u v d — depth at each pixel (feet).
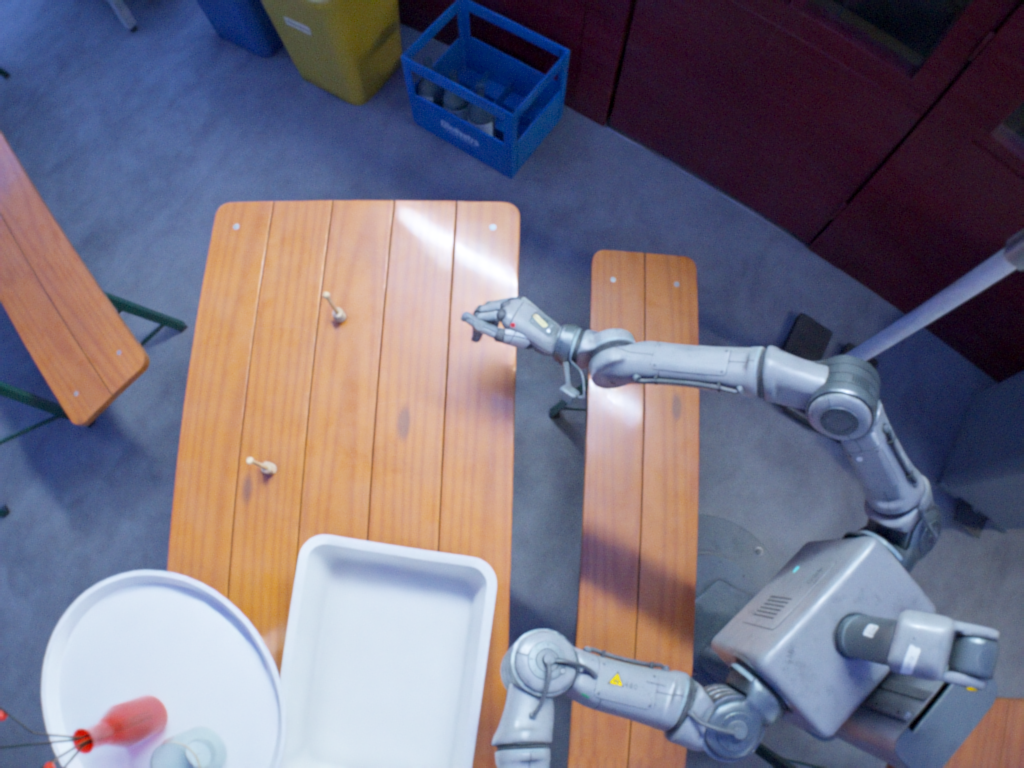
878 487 2.896
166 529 6.070
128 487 6.167
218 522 3.623
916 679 2.628
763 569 5.839
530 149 6.871
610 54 6.060
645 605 4.453
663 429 4.756
